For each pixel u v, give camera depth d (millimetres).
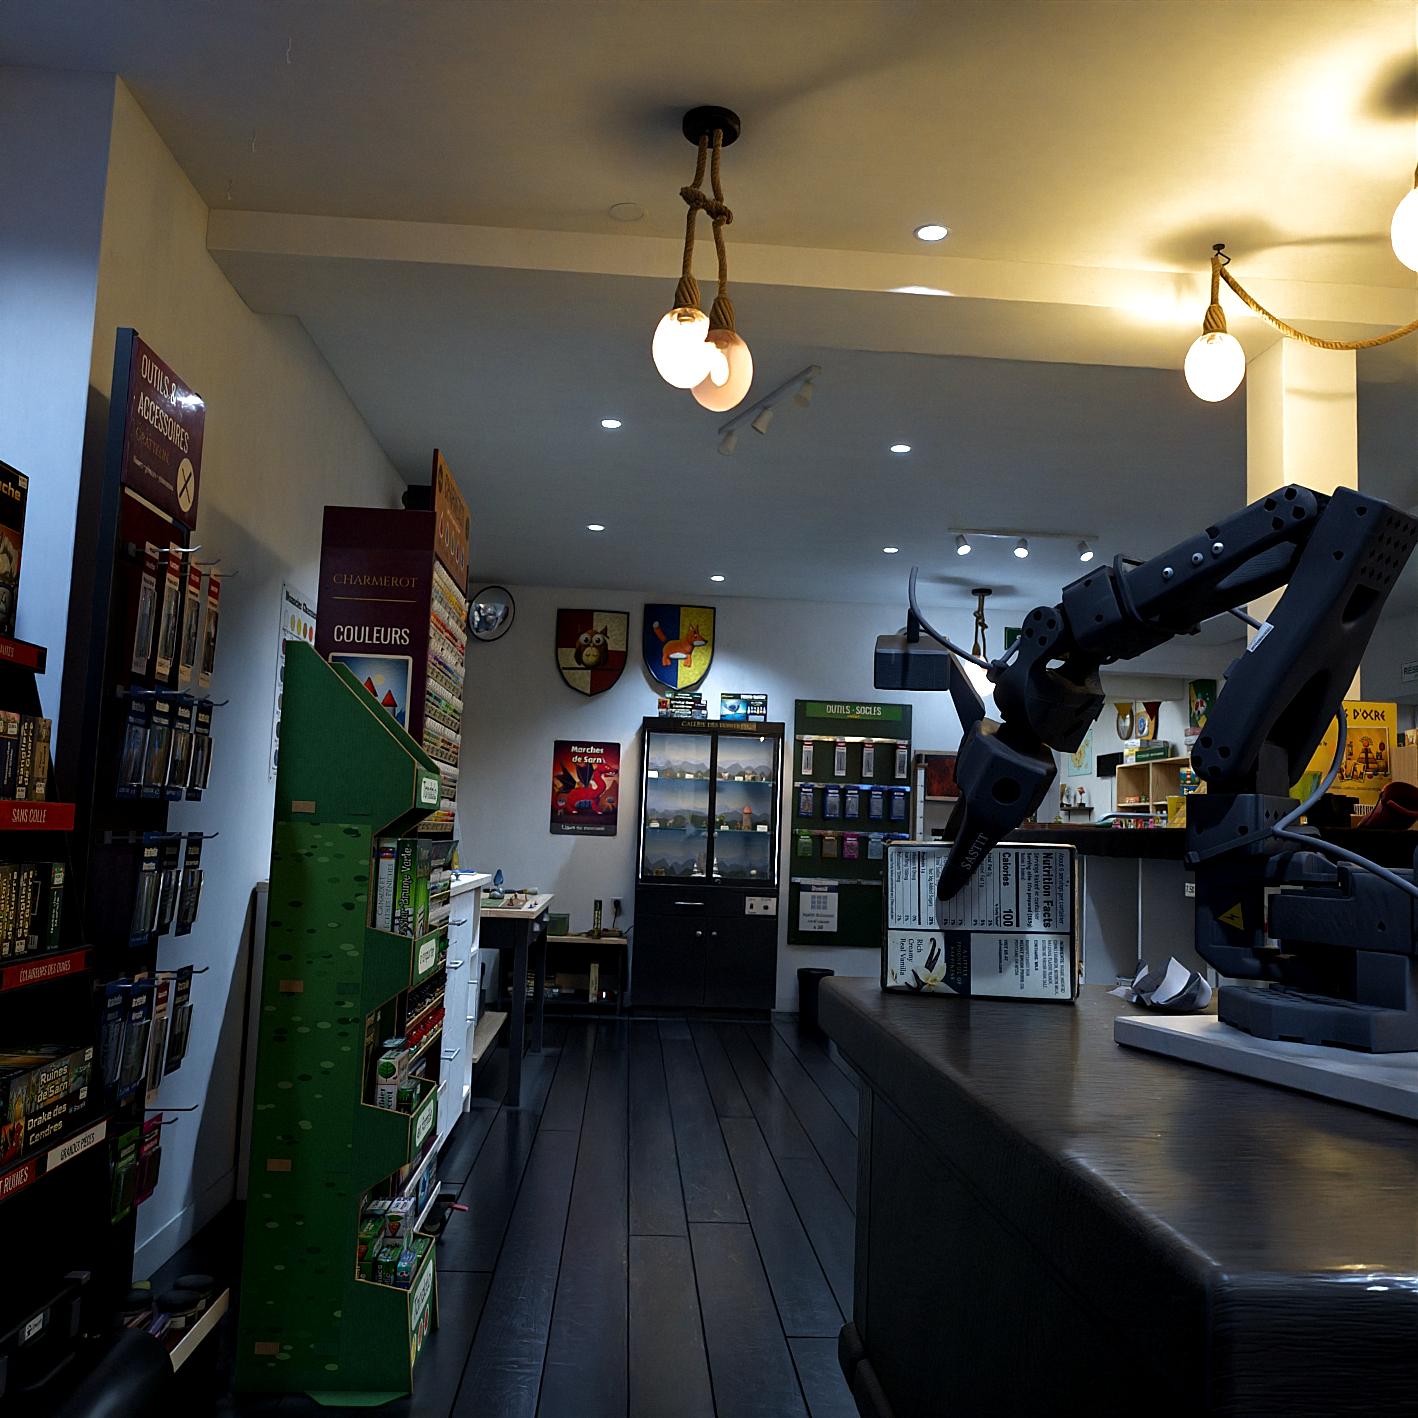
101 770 2197
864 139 2616
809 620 8062
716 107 2516
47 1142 1896
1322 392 3273
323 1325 2381
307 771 2476
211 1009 3311
